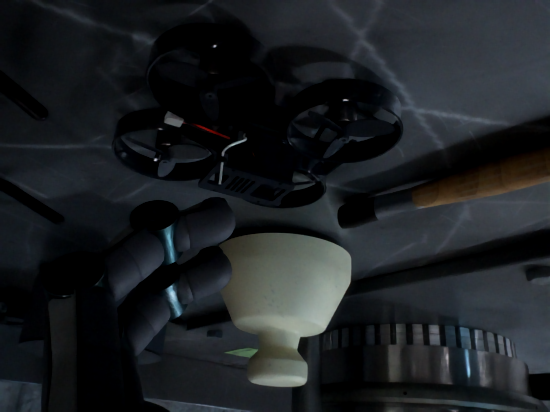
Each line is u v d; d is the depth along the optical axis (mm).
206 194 307
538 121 227
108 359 127
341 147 230
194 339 678
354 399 468
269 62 188
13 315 542
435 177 274
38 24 192
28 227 366
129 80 217
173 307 172
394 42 190
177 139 242
